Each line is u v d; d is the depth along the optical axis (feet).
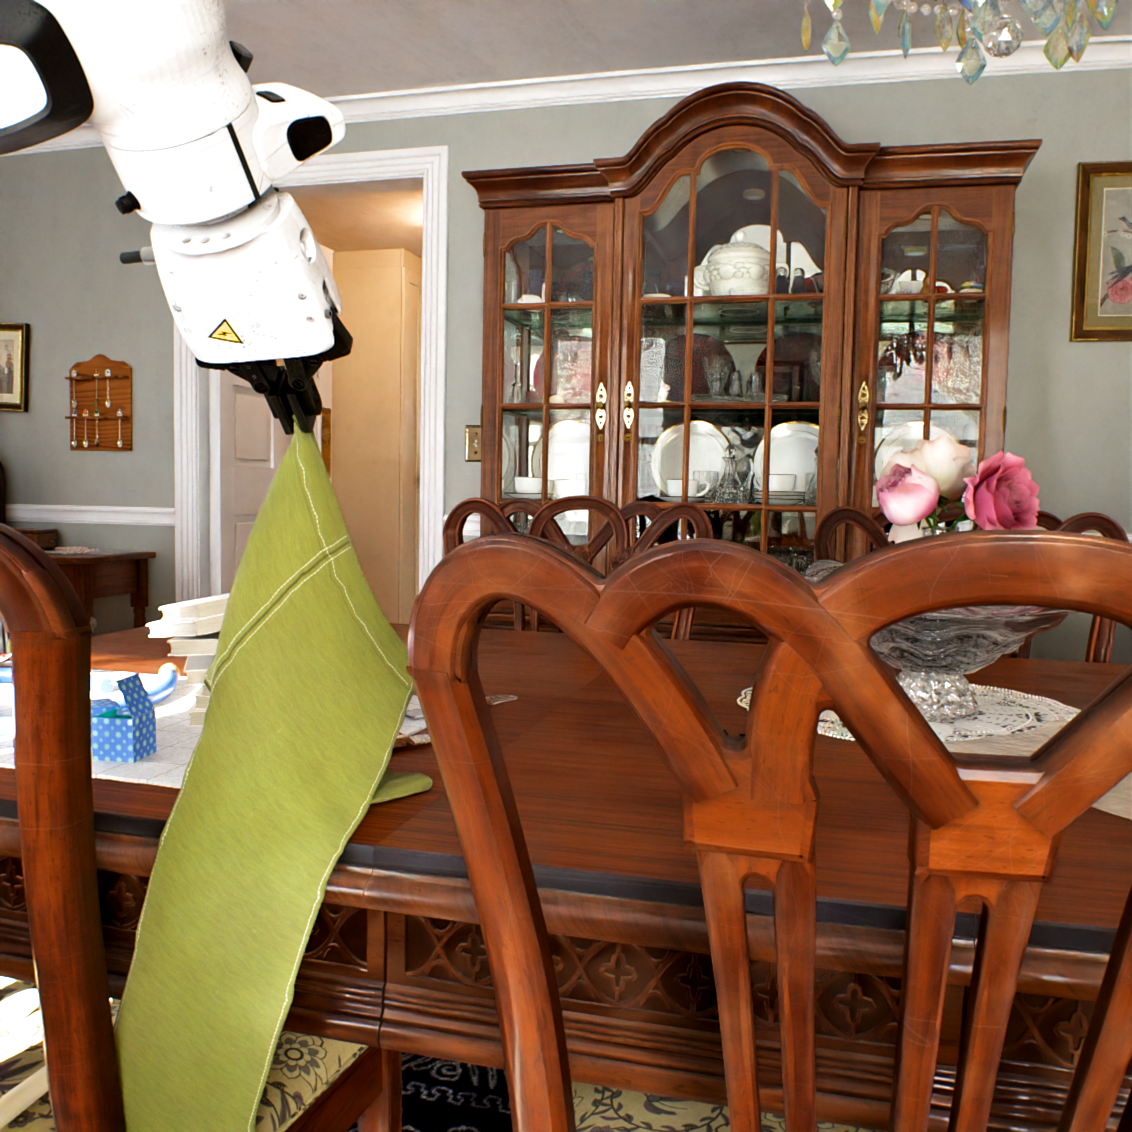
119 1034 2.382
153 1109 2.365
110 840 2.416
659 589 1.361
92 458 12.352
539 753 3.074
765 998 2.113
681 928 2.037
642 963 2.184
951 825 1.384
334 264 18.344
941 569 1.245
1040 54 9.298
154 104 1.715
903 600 1.272
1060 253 9.459
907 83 9.690
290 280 2.064
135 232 11.972
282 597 2.373
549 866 2.153
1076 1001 1.961
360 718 2.422
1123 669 4.778
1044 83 9.381
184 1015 2.316
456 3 8.768
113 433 12.207
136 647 4.865
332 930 2.363
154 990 2.340
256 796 2.300
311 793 2.317
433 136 10.944
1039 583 1.227
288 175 11.369
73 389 12.310
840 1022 2.084
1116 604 1.221
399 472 18.319
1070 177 9.387
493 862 1.668
